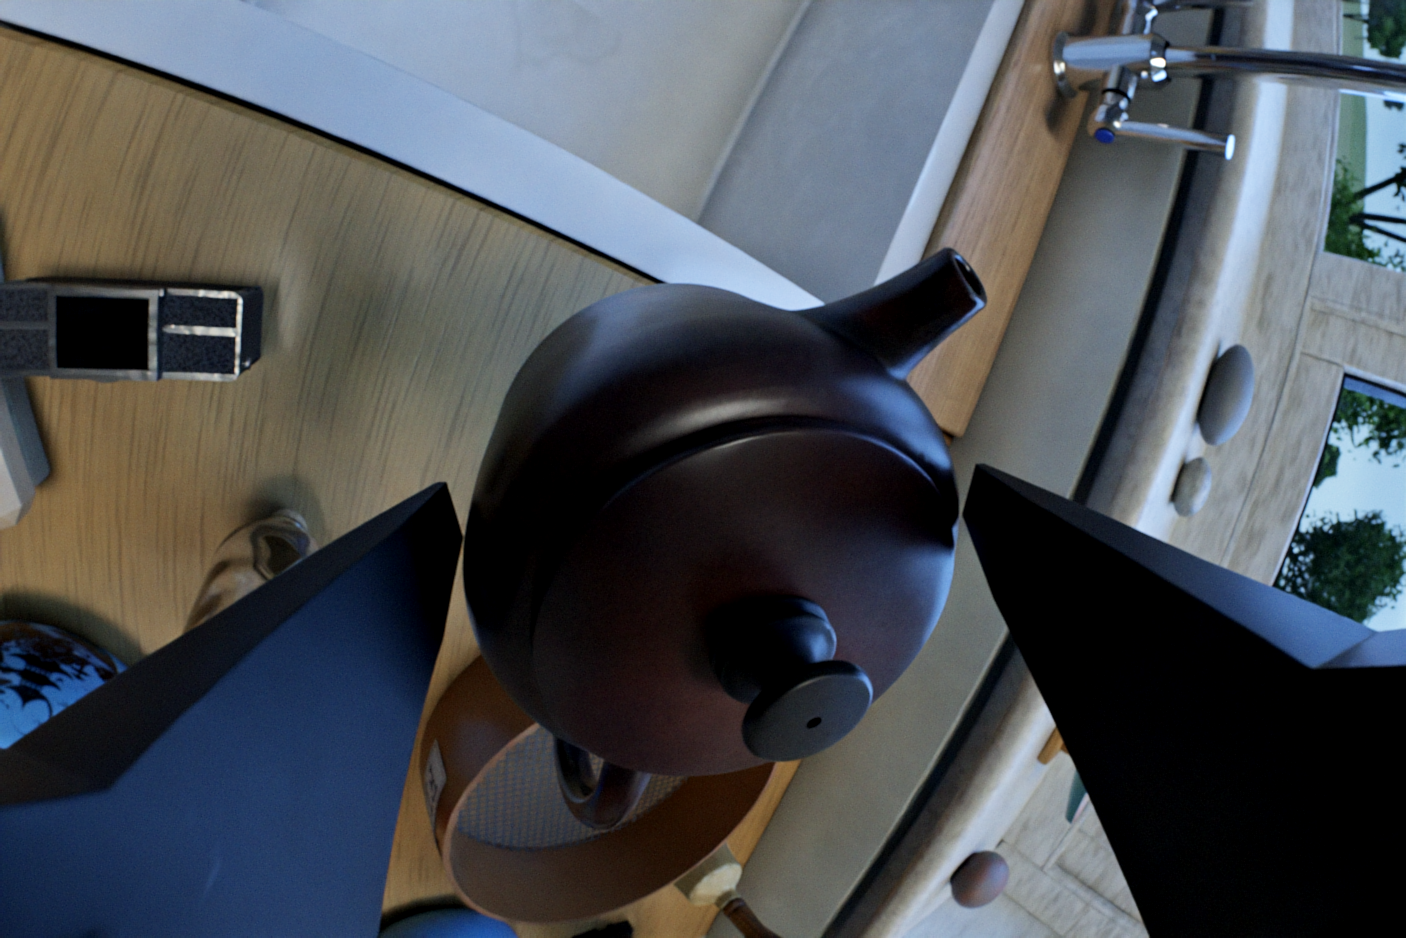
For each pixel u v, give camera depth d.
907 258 0.297
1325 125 0.355
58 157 0.053
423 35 0.245
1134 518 0.295
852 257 0.304
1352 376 0.358
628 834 0.299
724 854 0.324
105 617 0.095
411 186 0.136
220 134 0.088
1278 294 0.391
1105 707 0.059
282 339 0.124
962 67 0.275
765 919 0.408
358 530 0.052
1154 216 0.312
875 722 0.386
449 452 0.176
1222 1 0.232
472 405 0.176
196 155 0.085
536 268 0.174
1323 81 0.190
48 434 0.072
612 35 0.327
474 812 0.228
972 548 0.366
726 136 0.424
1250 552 0.395
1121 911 0.378
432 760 0.183
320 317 0.131
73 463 0.081
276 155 0.103
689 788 0.323
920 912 0.357
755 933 0.279
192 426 0.110
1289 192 0.385
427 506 0.061
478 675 0.199
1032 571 0.071
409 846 0.205
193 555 0.118
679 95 0.382
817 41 0.384
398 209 0.136
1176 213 0.328
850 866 0.368
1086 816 0.423
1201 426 0.323
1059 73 0.307
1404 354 0.314
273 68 0.091
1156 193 0.312
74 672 0.072
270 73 0.091
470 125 0.140
